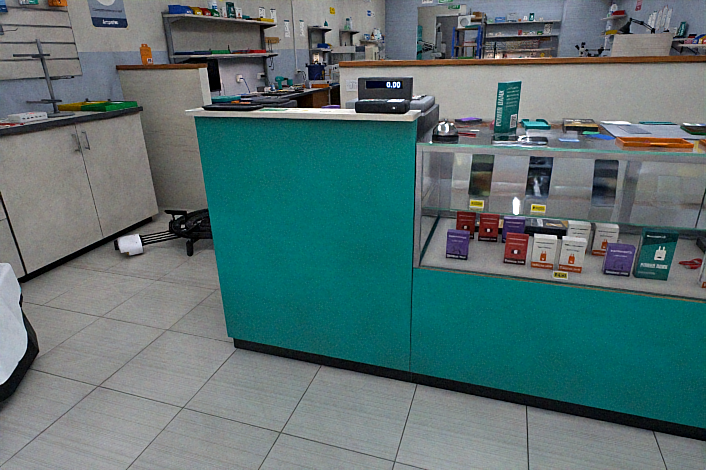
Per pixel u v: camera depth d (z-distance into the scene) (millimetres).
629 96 2526
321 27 6638
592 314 1402
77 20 3159
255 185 1617
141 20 3698
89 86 3299
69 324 2204
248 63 5258
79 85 3222
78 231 2852
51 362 1932
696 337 1329
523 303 1460
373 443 1496
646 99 2506
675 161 1187
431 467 1405
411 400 1675
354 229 1556
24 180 2498
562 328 1450
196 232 2976
